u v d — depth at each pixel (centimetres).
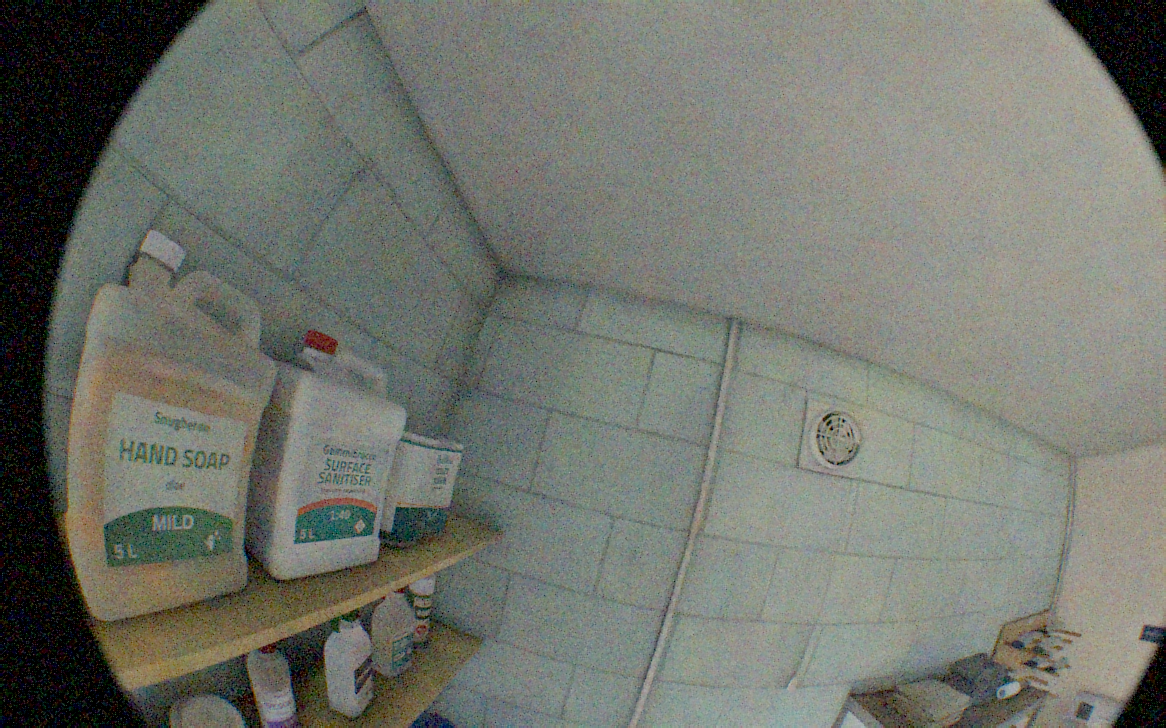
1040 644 44.3
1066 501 77.6
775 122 33.5
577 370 89.8
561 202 61.5
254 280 23.7
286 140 19.2
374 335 50.9
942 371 78.0
